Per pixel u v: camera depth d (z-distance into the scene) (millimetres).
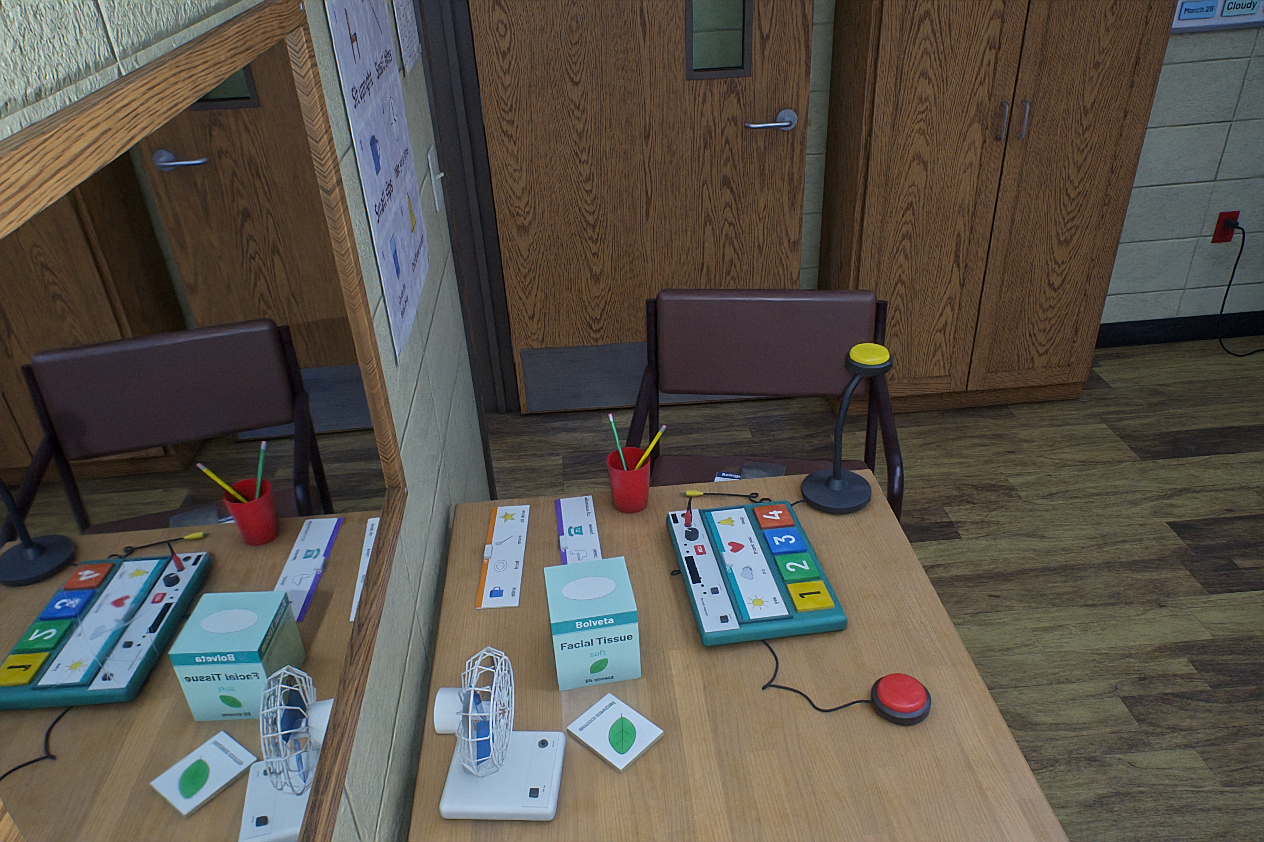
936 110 2769
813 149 3198
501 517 1660
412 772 1257
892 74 2698
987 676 2287
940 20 2643
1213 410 3256
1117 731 2136
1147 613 2445
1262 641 2348
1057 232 2996
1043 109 2793
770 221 3102
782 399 3459
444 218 1986
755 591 1416
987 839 1094
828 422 3308
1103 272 3071
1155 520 2764
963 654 1337
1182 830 1925
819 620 1366
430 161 1824
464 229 3118
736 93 2889
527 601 1473
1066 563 2622
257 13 818
